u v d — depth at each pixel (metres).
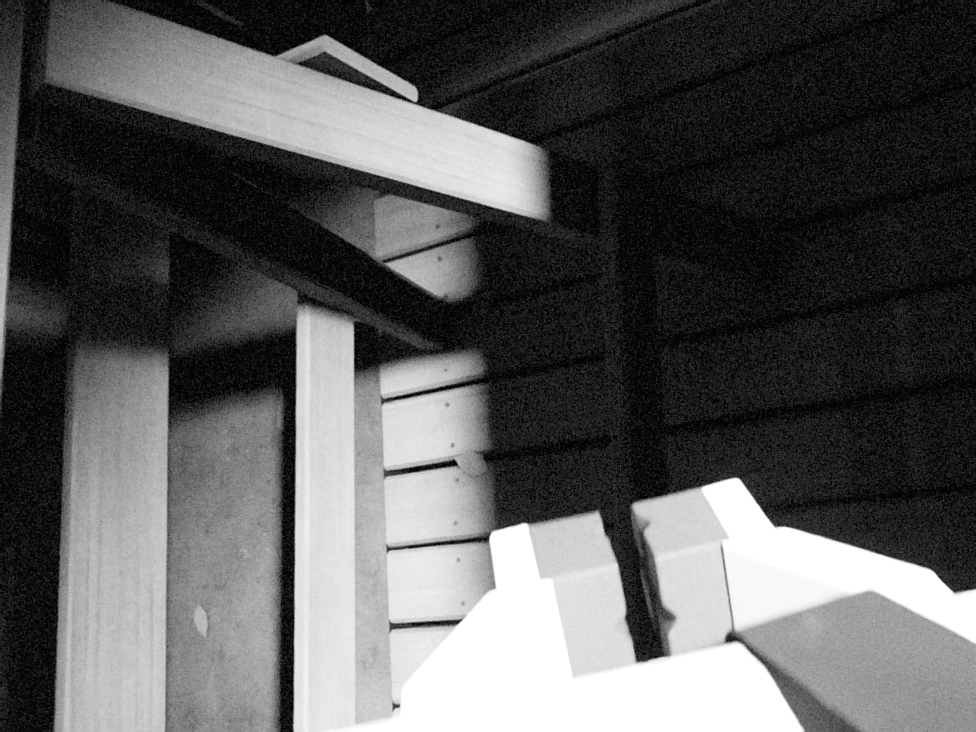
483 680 0.103
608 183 0.865
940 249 0.967
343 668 1.016
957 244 0.959
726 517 0.127
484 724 0.085
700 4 1.169
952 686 0.072
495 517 1.206
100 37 0.609
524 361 1.215
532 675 0.102
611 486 1.126
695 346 1.095
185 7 1.194
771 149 1.079
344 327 1.088
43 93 0.598
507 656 0.111
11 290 1.472
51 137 0.677
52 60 0.587
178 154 0.804
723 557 0.122
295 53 0.701
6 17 0.576
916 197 0.990
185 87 0.640
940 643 0.079
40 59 0.596
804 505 1.049
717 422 1.116
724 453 1.058
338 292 1.030
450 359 1.279
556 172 0.853
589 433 1.153
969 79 0.980
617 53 1.206
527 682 0.101
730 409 1.062
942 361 0.952
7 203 0.561
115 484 1.117
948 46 0.991
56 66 0.588
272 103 0.681
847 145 1.034
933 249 0.971
